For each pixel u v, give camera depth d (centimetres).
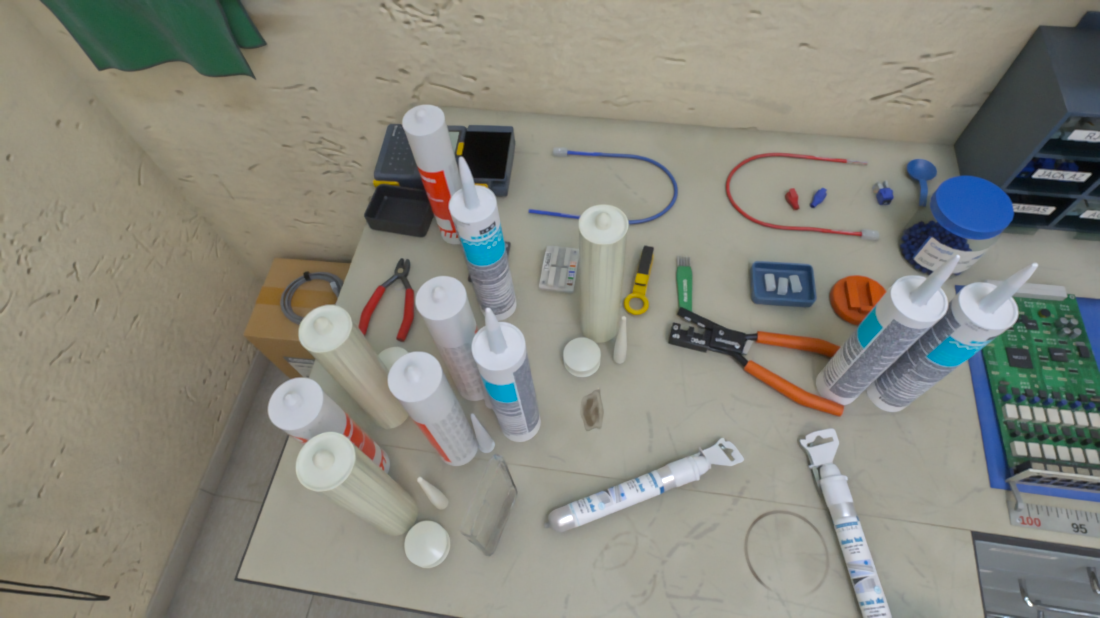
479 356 57.0
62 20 90.3
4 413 104.7
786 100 91.9
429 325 60.8
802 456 72.5
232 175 130.5
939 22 78.0
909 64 83.7
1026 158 75.7
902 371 67.7
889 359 63.4
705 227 88.9
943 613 64.0
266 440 169.1
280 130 115.6
